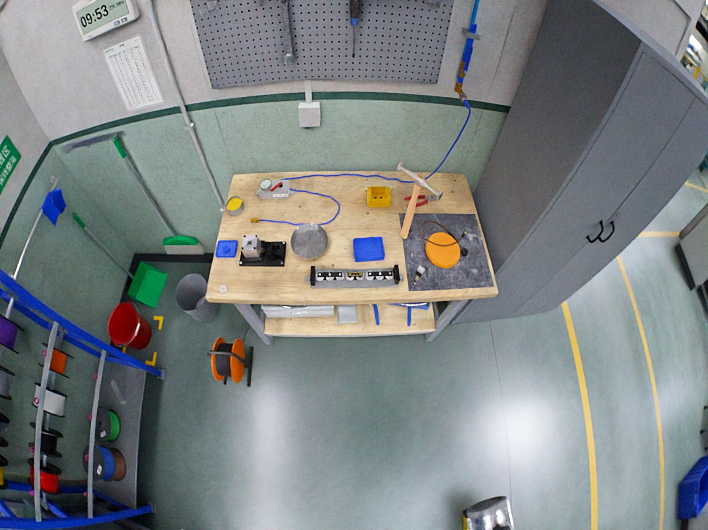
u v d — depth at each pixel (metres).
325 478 1.394
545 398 1.585
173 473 1.312
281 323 1.622
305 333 1.598
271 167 1.382
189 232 1.780
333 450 1.481
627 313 1.859
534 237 1.047
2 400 0.569
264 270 1.117
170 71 0.907
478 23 0.832
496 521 0.987
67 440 0.963
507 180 1.162
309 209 1.269
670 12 0.504
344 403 1.626
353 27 0.832
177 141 1.203
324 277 1.093
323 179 1.359
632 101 0.511
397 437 1.523
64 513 0.535
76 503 0.804
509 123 1.105
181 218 1.660
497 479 1.347
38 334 0.934
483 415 1.567
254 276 1.102
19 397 0.694
